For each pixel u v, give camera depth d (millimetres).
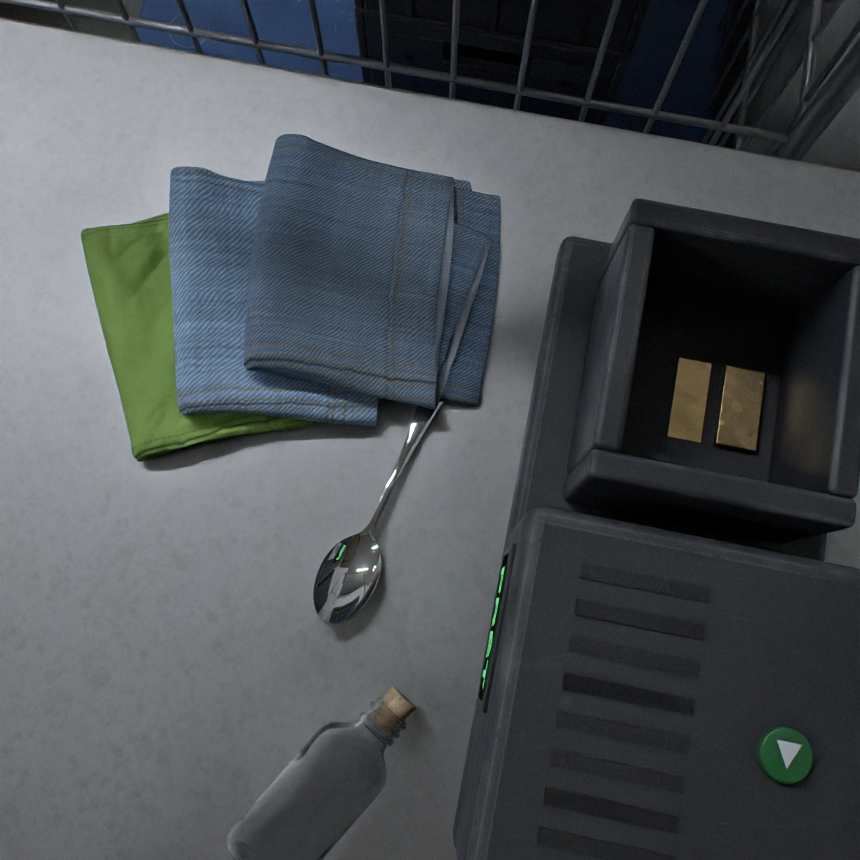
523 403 504
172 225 494
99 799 463
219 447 500
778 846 355
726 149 535
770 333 480
